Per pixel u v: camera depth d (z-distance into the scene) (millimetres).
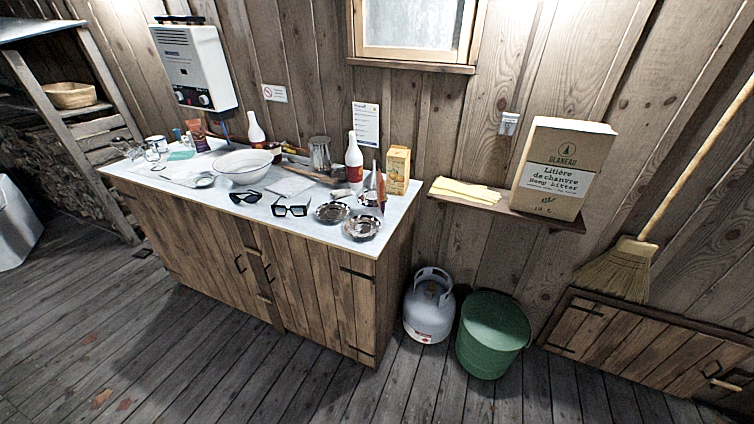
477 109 1154
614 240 1215
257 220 1146
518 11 943
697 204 1031
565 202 1039
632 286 1206
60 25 1691
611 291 1250
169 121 1995
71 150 1861
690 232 1079
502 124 1111
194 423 1343
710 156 947
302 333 1610
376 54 1192
